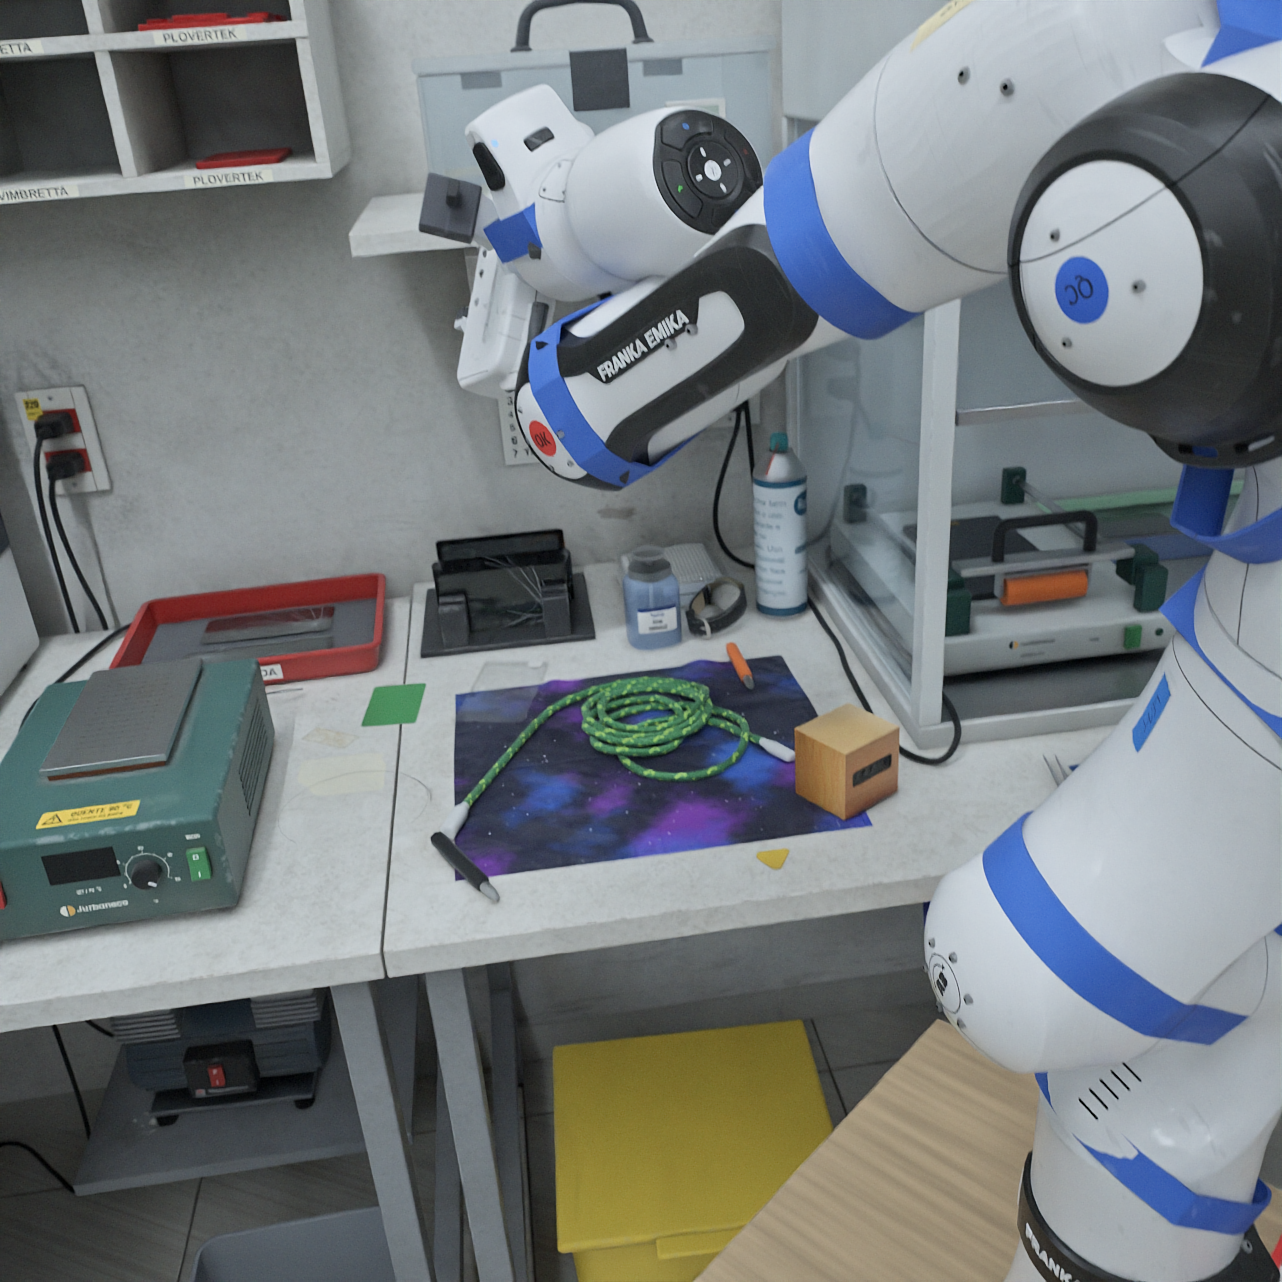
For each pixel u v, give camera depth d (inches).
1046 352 16.00
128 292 52.27
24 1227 65.10
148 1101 61.76
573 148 30.60
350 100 50.30
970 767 41.63
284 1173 67.20
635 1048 53.92
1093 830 20.45
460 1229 54.60
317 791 42.93
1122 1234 24.38
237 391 54.63
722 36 51.18
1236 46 16.03
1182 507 17.71
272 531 57.56
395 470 57.12
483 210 31.81
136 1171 57.84
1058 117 17.26
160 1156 58.55
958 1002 21.57
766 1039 53.91
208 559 57.71
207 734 39.63
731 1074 52.21
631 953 71.13
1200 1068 23.81
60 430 52.57
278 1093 60.32
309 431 55.81
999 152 18.10
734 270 21.87
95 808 35.99
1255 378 14.24
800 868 37.18
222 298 52.88
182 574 57.85
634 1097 51.41
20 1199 66.77
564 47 50.55
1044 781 40.58
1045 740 42.88
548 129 30.35
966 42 18.04
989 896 21.27
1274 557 16.34
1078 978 20.20
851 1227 32.57
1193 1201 23.15
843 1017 75.14
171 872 35.82
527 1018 72.13
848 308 21.66
